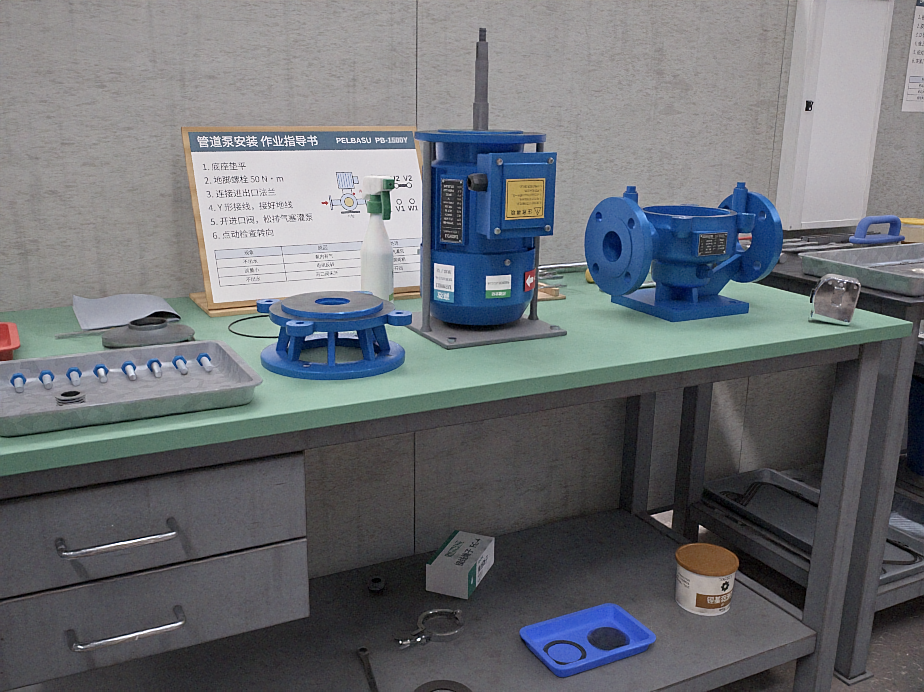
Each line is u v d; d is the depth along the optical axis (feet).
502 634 5.493
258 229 5.119
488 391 3.841
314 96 5.493
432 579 5.929
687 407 7.190
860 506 5.809
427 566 5.918
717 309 5.070
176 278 5.381
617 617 5.604
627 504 7.159
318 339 4.333
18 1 4.666
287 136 5.300
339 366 3.893
